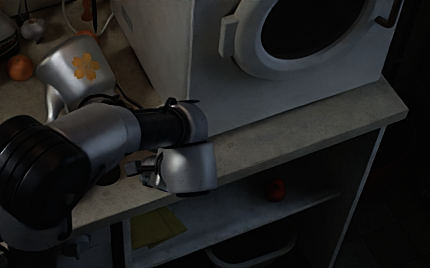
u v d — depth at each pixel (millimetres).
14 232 932
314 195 2159
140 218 2062
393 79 2810
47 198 882
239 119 1668
